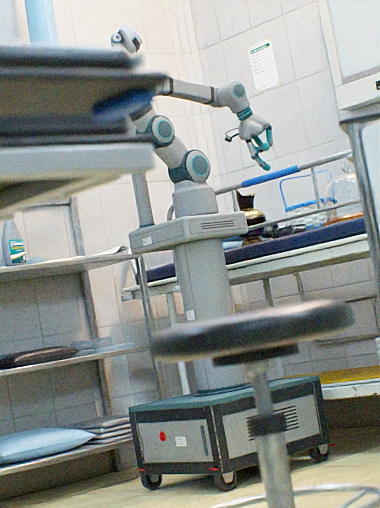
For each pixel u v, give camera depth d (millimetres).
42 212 4601
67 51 1094
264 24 4925
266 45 4925
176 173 3915
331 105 4680
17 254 4064
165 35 5212
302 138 4819
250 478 3766
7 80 1039
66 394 4532
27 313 4474
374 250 2085
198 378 3854
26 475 4343
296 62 4804
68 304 4612
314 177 3826
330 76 4670
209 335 1727
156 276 4567
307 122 4789
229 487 3565
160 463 3787
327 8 4540
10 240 4052
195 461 3645
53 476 4424
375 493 1869
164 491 3803
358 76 4451
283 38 4848
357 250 3771
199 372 3844
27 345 4449
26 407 4397
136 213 4926
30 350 4071
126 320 4795
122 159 1436
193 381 4985
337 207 3759
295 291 4925
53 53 1082
